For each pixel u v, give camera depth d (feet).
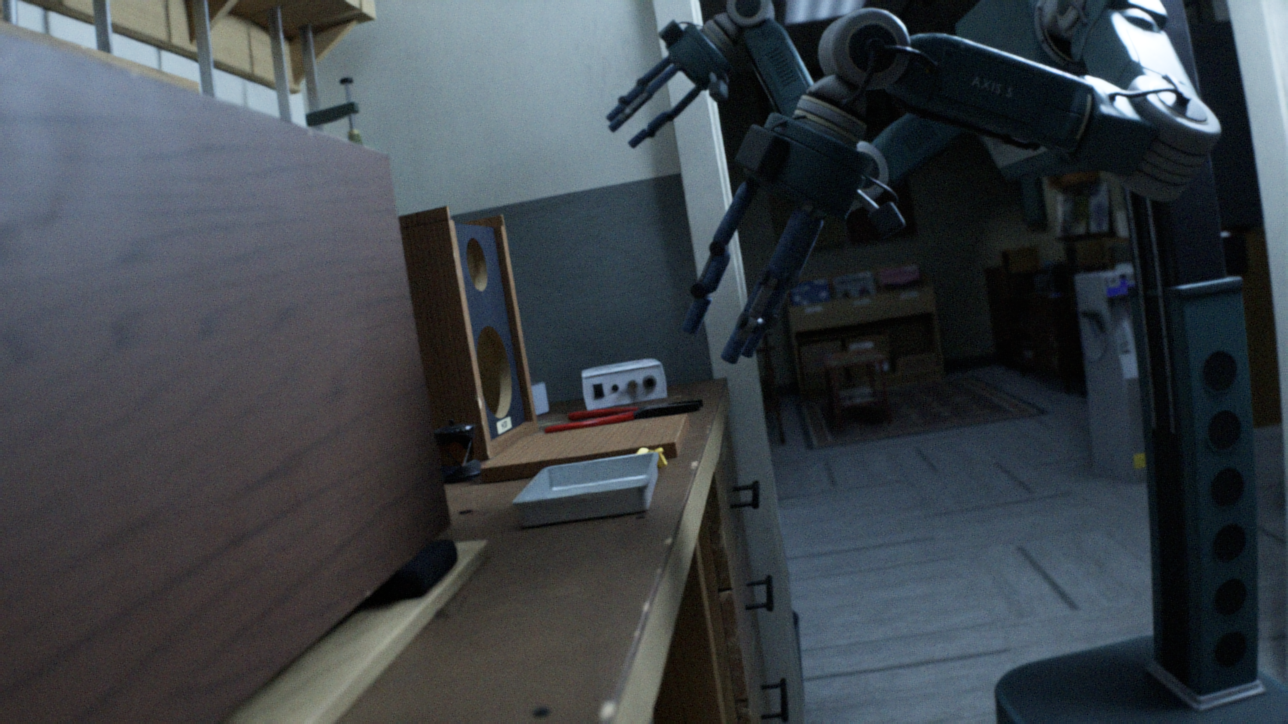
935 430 16.496
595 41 5.075
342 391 1.515
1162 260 3.999
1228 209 11.768
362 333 1.632
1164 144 2.432
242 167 1.271
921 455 14.746
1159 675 4.426
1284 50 4.508
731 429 5.150
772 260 2.477
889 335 24.193
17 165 0.806
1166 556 4.300
